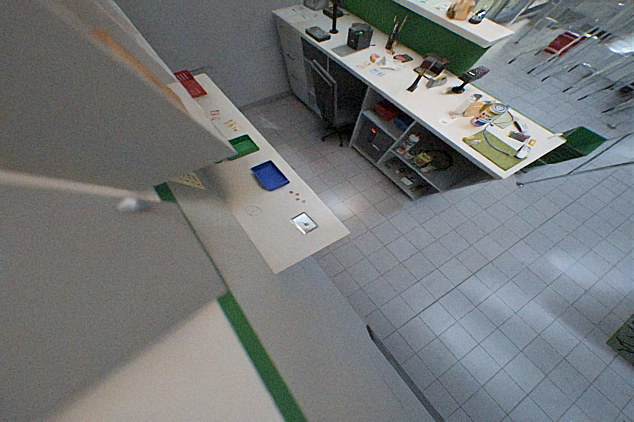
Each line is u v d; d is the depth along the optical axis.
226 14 1.205
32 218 0.156
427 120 0.889
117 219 0.221
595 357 1.230
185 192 0.511
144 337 0.161
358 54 1.084
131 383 0.172
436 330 1.272
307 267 1.024
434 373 1.180
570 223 1.600
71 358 0.121
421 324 1.284
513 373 1.189
